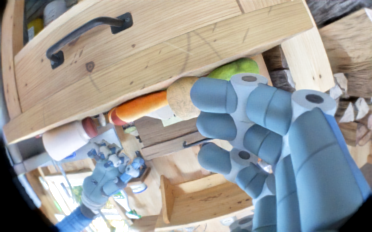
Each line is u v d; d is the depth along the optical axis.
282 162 0.094
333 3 0.204
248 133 0.121
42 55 0.213
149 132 0.477
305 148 0.057
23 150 0.295
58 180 0.840
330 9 0.219
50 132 0.236
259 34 0.178
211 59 0.178
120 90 0.179
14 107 0.211
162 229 0.559
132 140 0.926
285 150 0.098
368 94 0.328
